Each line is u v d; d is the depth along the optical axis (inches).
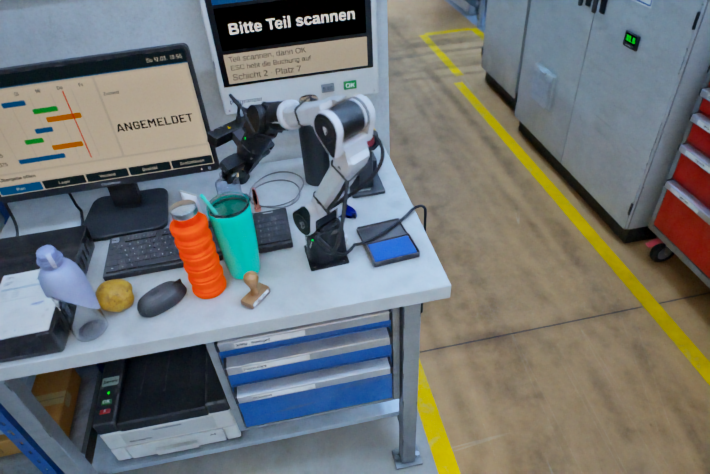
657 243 88.28
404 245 46.66
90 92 44.31
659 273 89.85
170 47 43.31
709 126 71.42
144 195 55.42
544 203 107.20
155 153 49.06
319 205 40.93
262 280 45.11
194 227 39.37
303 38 49.79
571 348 78.99
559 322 83.01
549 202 107.36
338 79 53.19
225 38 48.40
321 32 49.76
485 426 70.10
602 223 101.15
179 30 49.44
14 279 46.91
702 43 71.62
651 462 64.74
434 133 132.42
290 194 54.92
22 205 56.61
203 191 56.41
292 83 52.52
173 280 45.81
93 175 49.24
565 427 69.20
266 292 43.41
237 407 53.05
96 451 61.43
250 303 42.16
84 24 47.47
